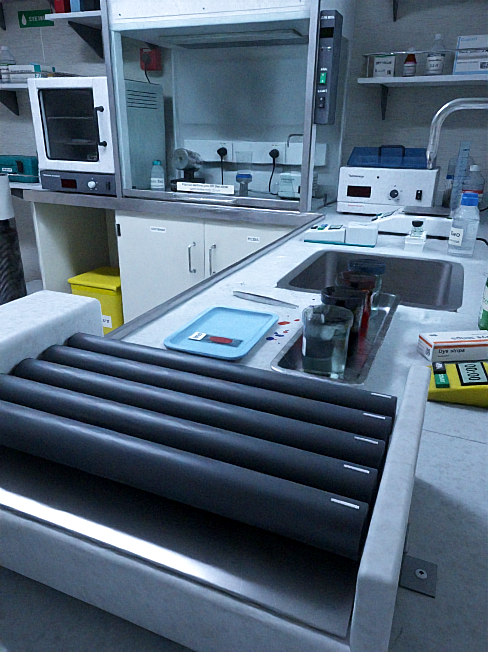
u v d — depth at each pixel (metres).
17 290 2.439
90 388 0.393
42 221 2.311
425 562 0.352
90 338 0.473
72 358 0.438
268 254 1.211
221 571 0.274
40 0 2.466
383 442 0.323
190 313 0.817
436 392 0.557
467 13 1.822
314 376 0.551
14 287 2.418
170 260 2.042
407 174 1.660
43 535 0.303
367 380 0.608
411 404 0.350
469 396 0.549
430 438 0.495
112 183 2.091
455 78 1.723
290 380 0.400
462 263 1.153
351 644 0.233
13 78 2.484
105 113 1.994
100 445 0.319
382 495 0.263
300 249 1.266
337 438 0.326
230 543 0.292
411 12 1.886
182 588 0.269
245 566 0.277
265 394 0.378
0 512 0.319
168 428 0.336
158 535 0.297
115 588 0.290
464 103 0.887
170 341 0.685
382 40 1.952
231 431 0.335
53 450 0.329
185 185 1.893
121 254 2.130
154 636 0.300
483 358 0.663
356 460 0.317
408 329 0.766
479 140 1.936
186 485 0.293
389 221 1.430
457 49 1.698
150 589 0.278
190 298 0.889
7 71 2.516
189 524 0.305
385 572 0.217
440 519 0.393
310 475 0.298
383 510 0.252
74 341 0.474
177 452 0.309
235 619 0.258
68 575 0.305
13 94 2.691
